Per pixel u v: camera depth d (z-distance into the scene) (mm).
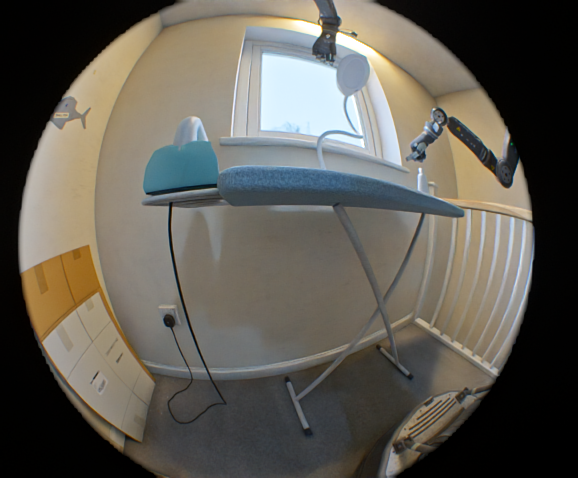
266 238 618
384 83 599
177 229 541
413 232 805
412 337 806
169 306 562
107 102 256
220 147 524
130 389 316
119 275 501
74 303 232
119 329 465
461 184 890
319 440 313
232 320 645
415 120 698
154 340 581
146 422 241
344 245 695
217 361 668
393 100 633
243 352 686
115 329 431
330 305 736
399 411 321
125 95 326
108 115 318
